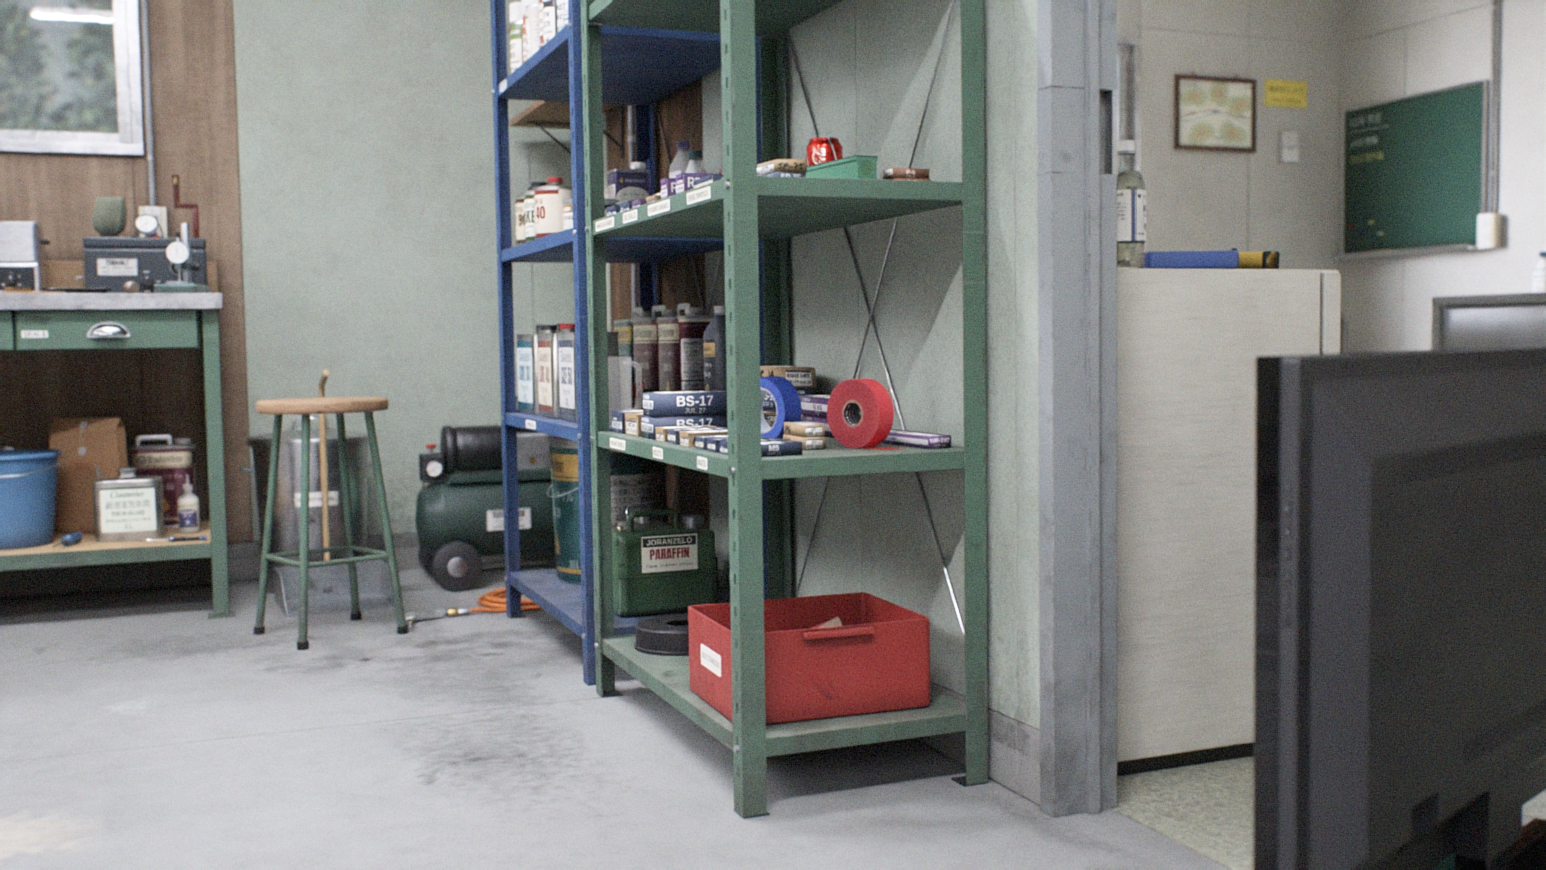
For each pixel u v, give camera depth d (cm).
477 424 481.7
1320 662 154.2
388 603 411.6
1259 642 154.7
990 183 232.9
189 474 434.9
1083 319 218.2
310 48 456.1
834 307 291.6
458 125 474.4
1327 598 153.8
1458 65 551.7
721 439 237.8
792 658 231.3
